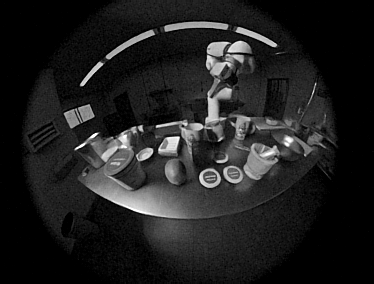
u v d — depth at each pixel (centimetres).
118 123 318.2
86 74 79.3
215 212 14.1
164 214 15.7
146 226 58.1
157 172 28.8
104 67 105.4
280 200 38.1
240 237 32.1
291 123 31.8
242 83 201.0
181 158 33.6
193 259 25.5
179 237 47.7
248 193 15.1
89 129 203.4
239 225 43.3
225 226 48.1
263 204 48.6
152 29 50.0
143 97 267.9
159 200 19.3
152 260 24.1
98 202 74.9
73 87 76.7
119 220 59.0
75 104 121.8
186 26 50.1
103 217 55.8
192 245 38.8
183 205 17.4
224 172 22.2
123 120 343.8
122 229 49.4
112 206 74.9
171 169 21.1
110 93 243.4
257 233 26.6
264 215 37.8
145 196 20.5
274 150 12.5
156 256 28.6
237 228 41.5
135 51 105.8
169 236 49.0
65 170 35.4
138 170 22.8
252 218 42.9
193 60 180.5
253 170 17.1
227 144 36.1
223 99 41.0
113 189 22.3
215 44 15.5
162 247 38.1
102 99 251.9
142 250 32.4
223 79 17.3
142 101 277.6
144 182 25.2
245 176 19.9
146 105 288.1
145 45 95.7
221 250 27.7
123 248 28.7
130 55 114.1
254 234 27.5
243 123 31.1
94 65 73.0
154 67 198.7
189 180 24.0
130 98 267.4
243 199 14.4
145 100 275.6
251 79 180.1
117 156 22.1
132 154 21.9
